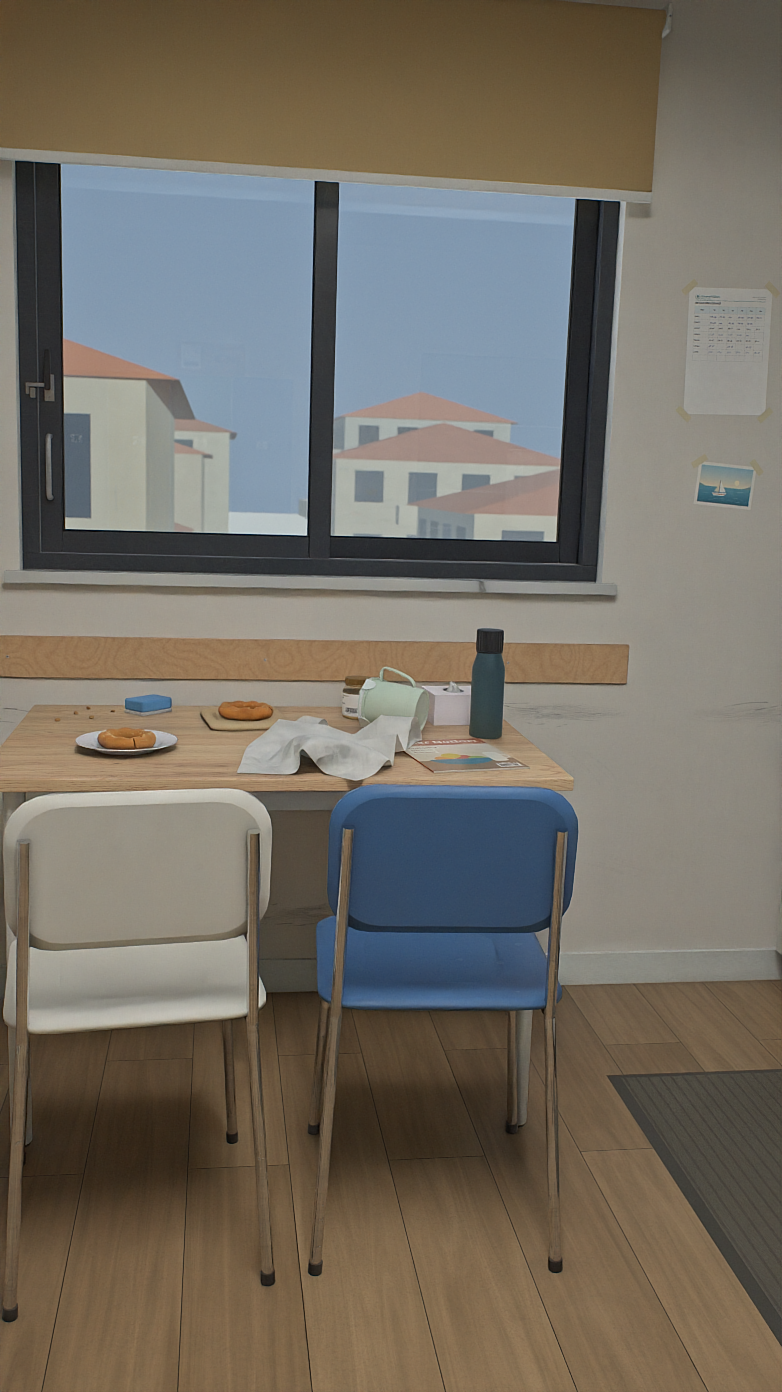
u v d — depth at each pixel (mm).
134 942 1837
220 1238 2073
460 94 2706
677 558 3028
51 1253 2018
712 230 2897
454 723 2770
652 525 3004
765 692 3122
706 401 2967
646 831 3146
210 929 1859
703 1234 2129
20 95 2587
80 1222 2104
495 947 2203
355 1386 1745
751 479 3016
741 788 3160
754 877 3210
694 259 2903
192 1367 1771
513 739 2635
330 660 2945
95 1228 2089
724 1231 2130
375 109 2688
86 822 1755
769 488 3028
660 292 2906
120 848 1781
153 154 2643
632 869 3159
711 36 2818
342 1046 2791
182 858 1810
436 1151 2365
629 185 2791
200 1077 2625
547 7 2699
